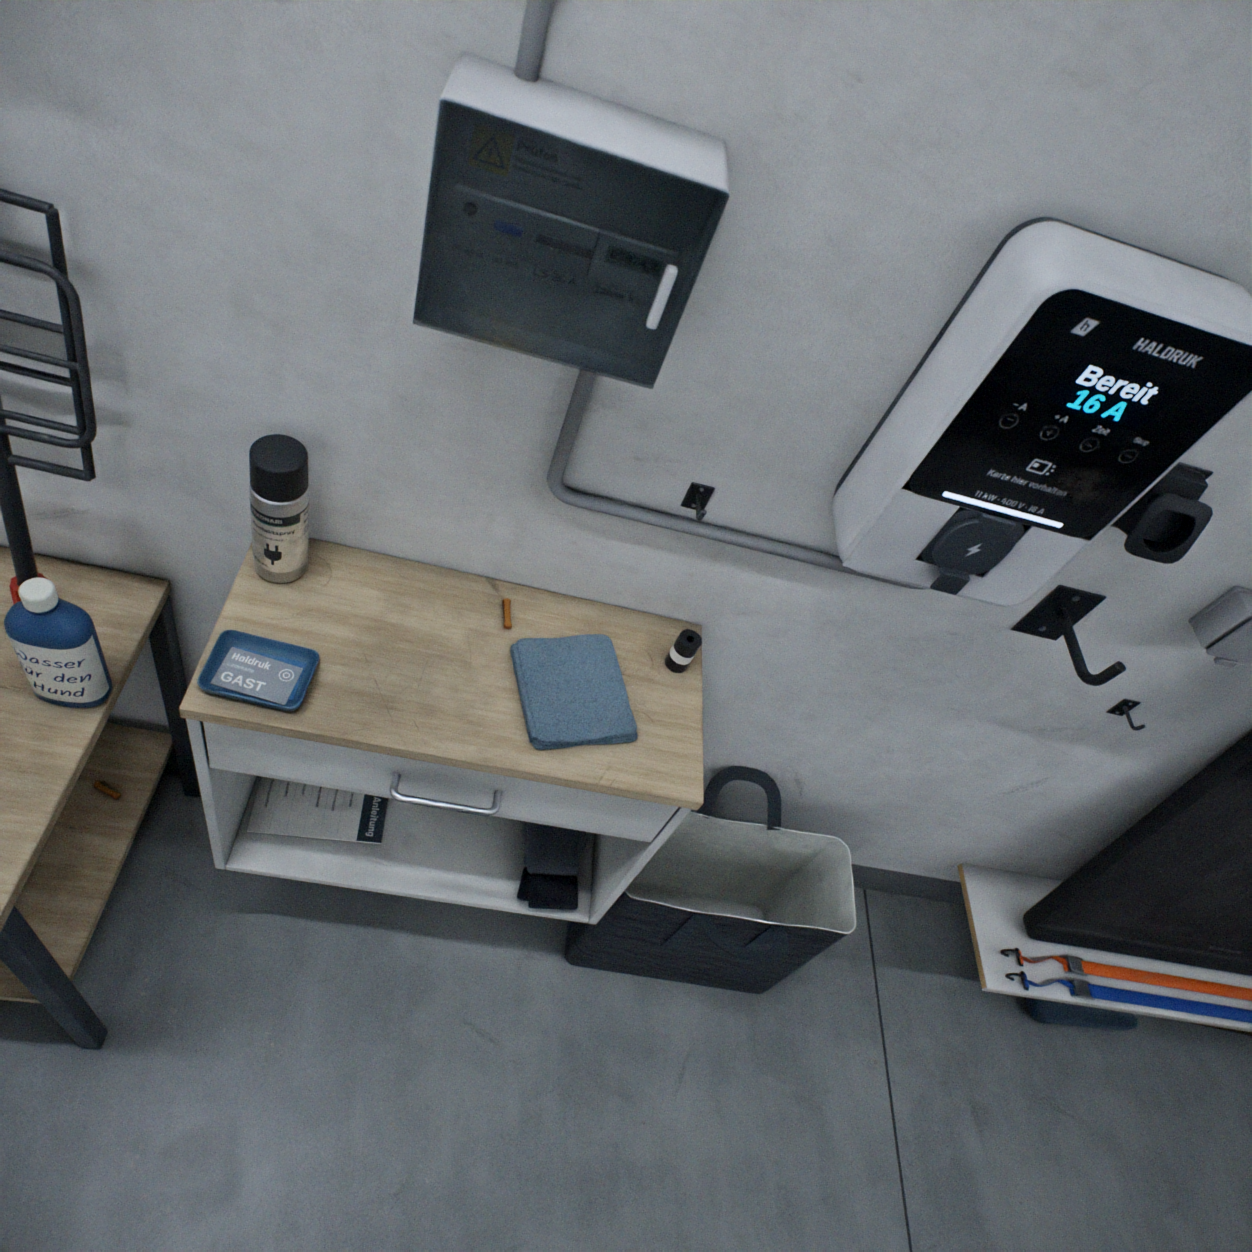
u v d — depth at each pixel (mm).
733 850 1682
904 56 682
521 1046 1608
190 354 934
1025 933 1813
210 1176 1370
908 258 812
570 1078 1600
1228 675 1301
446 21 678
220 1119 1416
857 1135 1686
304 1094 1468
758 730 1486
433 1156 1468
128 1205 1324
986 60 682
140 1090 1409
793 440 989
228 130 750
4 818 991
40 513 1142
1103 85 692
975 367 773
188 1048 1460
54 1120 1358
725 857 1709
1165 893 1741
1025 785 1595
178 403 988
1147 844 1619
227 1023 1497
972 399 790
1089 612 1201
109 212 814
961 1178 1695
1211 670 1293
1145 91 695
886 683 1358
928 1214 1639
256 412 993
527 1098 1560
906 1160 1685
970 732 1460
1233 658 1169
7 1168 1312
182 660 1400
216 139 757
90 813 1431
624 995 1717
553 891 1441
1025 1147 1768
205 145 761
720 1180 1571
